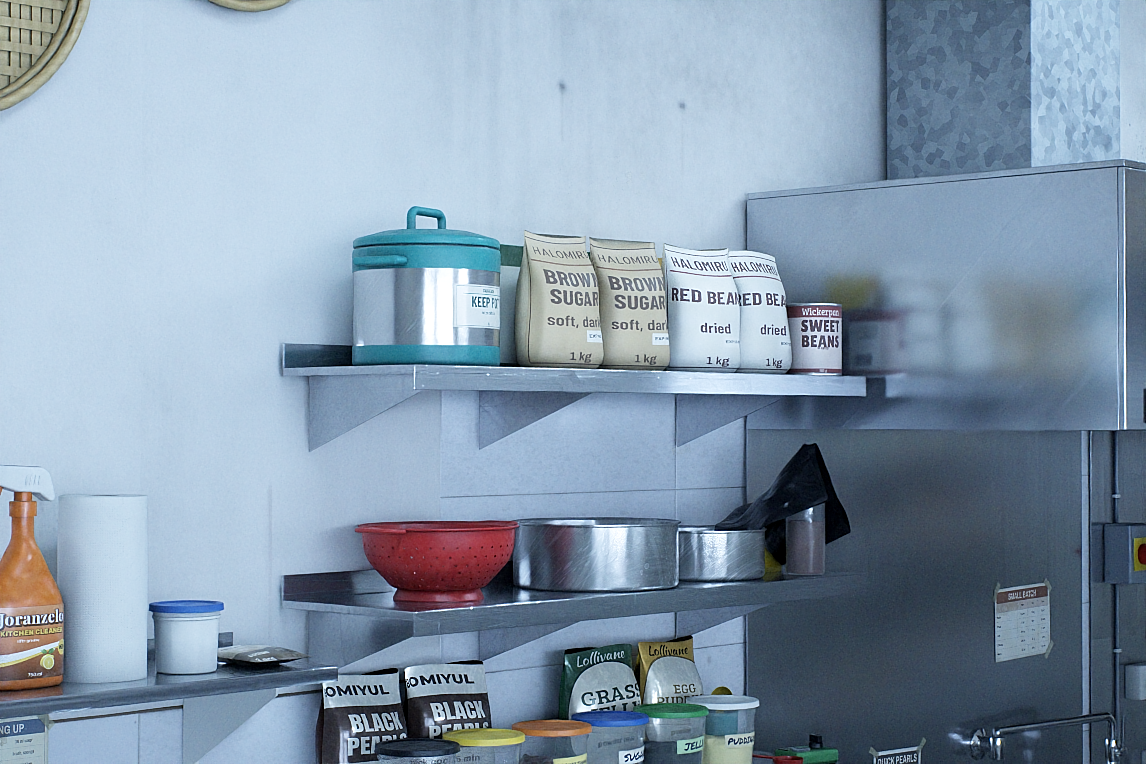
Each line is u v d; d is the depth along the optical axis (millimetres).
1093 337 3376
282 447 3106
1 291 2778
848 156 4103
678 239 3742
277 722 3092
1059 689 4594
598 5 3603
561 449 3524
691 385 3309
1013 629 4465
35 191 2816
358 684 3104
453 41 3361
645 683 3530
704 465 3784
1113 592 4776
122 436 2908
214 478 3018
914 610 4212
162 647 2777
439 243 3006
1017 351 3470
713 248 3810
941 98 4066
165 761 2952
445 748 2954
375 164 3241
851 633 4062
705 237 3795
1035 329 3448
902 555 4185
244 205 3062
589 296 3213
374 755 3074
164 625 2774
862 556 4091
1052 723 4432
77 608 2688
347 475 3193
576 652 3441
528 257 3162
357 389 3052
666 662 3570
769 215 3822
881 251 3655
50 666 2640
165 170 2965
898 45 4135
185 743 2965
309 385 3125
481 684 3267
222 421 3029
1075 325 3398
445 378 2937
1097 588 4726
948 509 4302
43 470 2655
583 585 3219
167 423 2962
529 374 3055
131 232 2923
